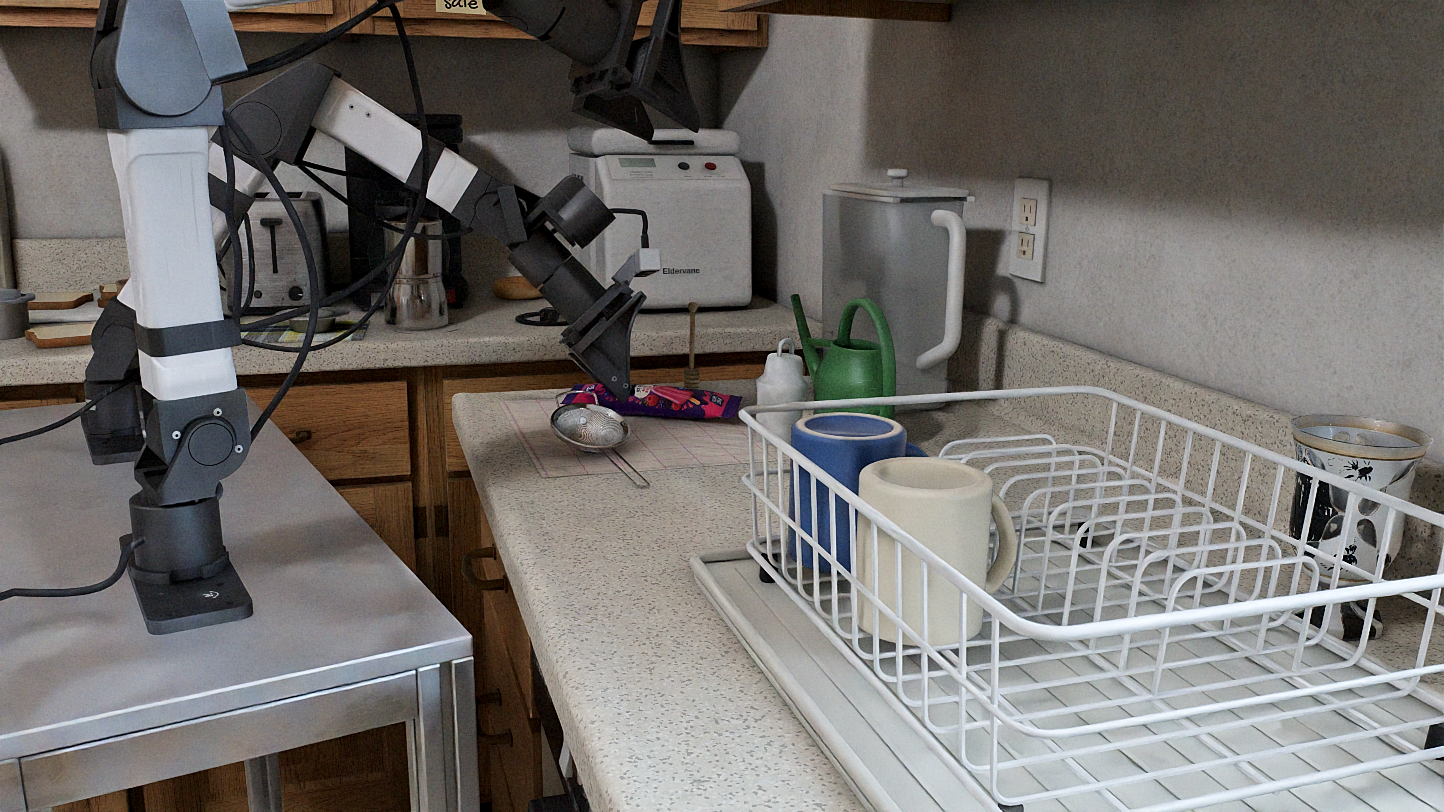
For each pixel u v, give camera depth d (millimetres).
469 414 1342
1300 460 797
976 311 1490
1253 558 944
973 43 1457
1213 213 1068
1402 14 860
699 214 2020
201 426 849
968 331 1470
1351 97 910
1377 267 897
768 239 2212
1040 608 765
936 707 687
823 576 880
